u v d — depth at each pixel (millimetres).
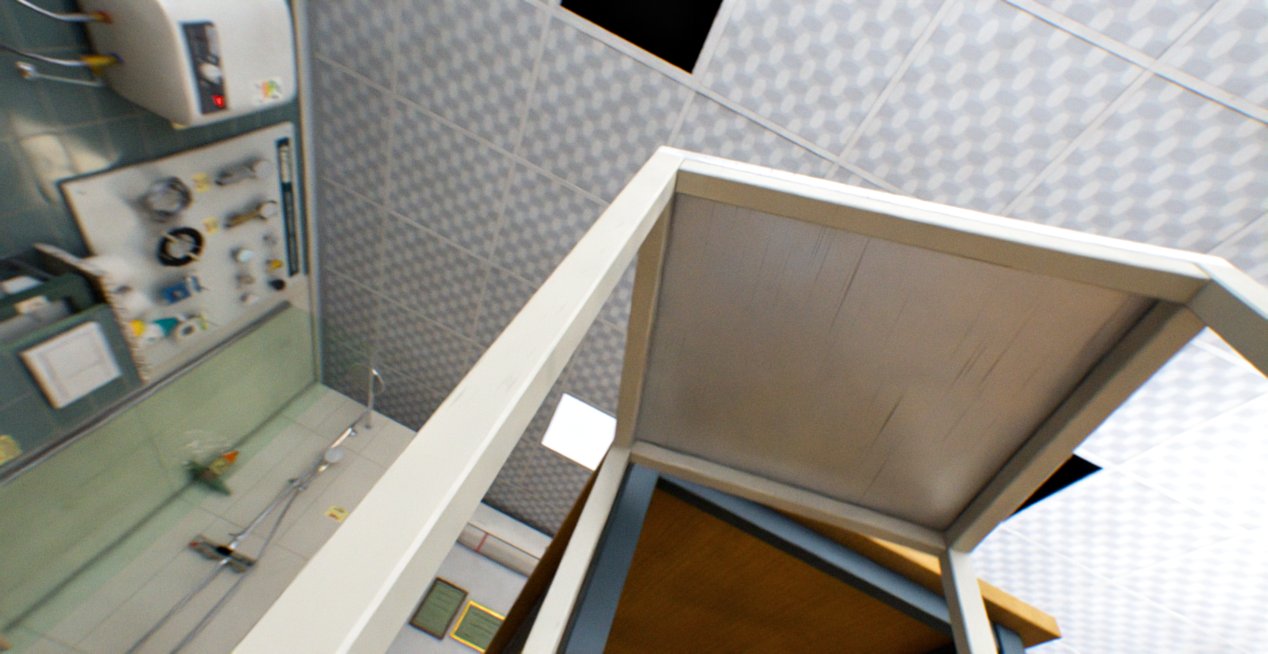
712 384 554
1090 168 1703
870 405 512
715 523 826
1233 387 1979
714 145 1995
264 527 2619
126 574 2321
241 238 2147
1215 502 2274
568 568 498
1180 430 2129
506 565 3863
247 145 1962
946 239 379
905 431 518
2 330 1426
